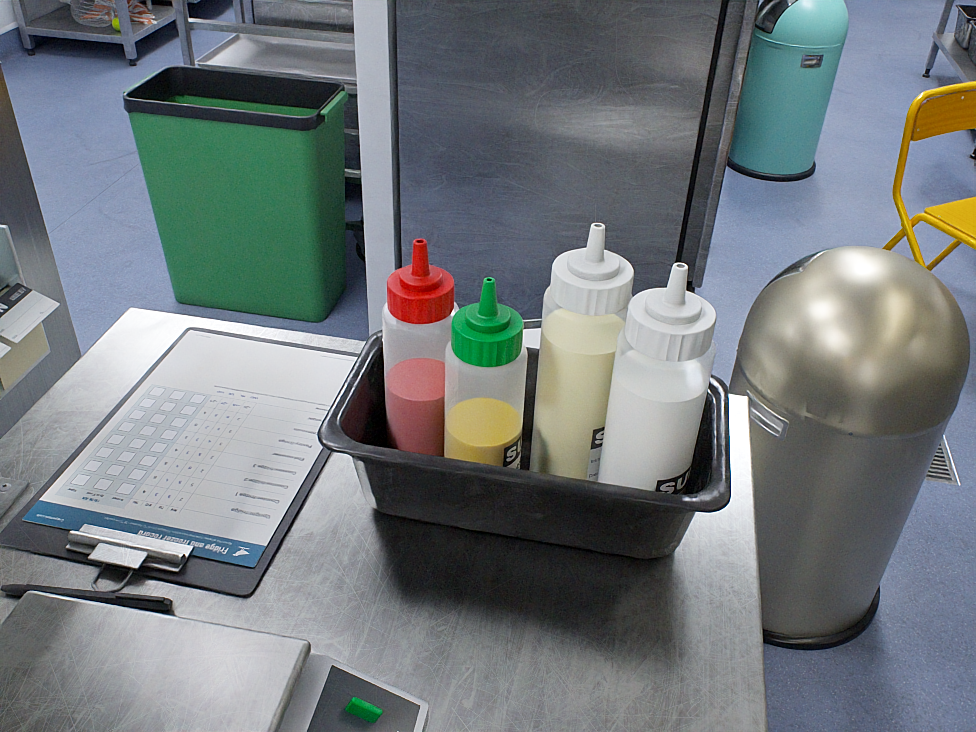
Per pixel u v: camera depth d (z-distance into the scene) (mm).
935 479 2189
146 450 842
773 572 1701
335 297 2718
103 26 4459
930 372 1430
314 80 2492
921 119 2471
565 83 2030
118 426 868
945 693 1706
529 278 2336
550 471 784
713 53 1977
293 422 881
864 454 1498
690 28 1911
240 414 889
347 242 3055
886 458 1504
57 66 4391
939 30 4537
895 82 4596
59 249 2955
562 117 2076
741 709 647
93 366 951
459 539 770
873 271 1473
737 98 1974
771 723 1643
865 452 1495
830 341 1445
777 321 1516
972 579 1936
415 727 597
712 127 2068
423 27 2022
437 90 2099
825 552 1636
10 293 627
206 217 2503
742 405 932
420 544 764
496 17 1978
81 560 735
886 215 3352
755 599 728
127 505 784
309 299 2602
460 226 2290
